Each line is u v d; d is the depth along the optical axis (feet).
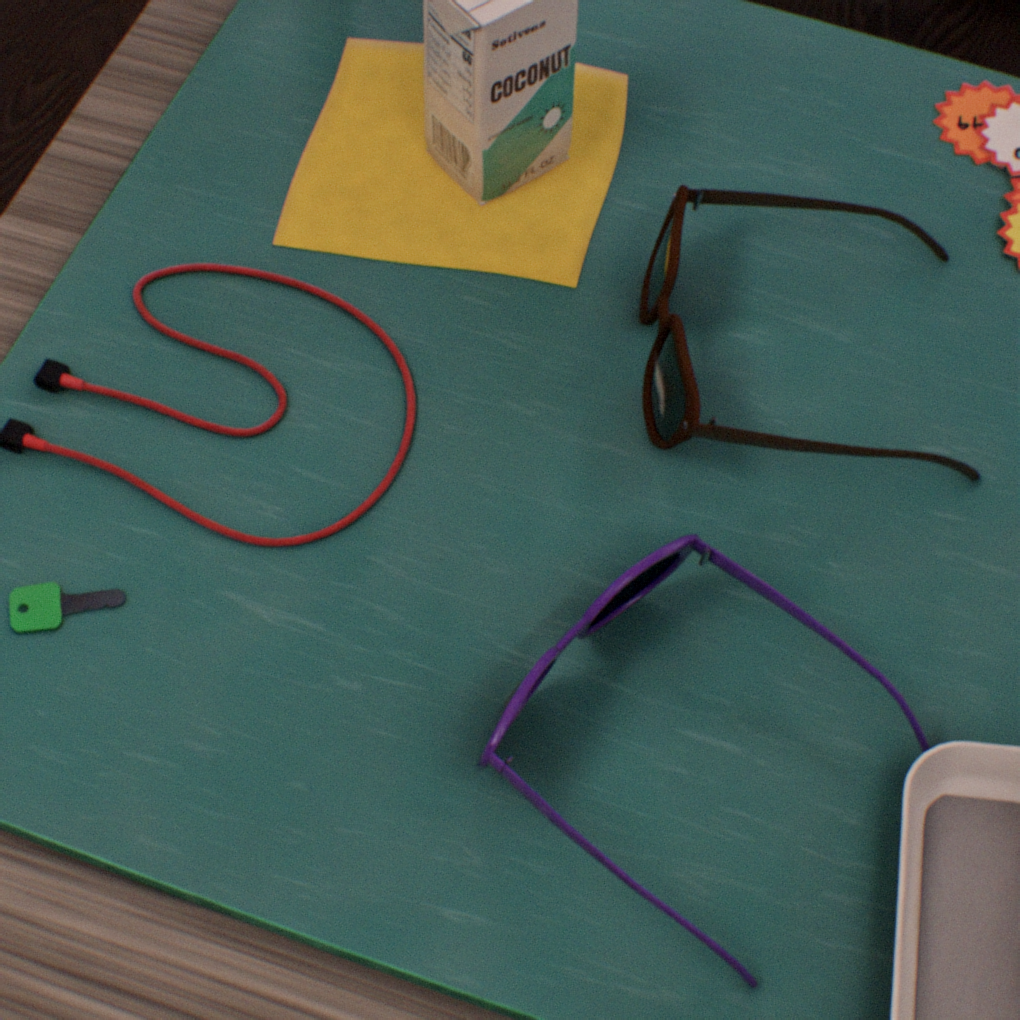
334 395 3.413
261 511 3.288
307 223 3.609
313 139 3.718
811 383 3.443
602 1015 2.847
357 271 3.556
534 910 2.931
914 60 3.861
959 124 3.770
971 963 2.879
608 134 3.735
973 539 3.282
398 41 3.860
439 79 3.511
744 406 3.415
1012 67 8.901
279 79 3.802
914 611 3.208
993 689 3.135
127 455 3.342
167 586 3.210
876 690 3.132
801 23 3.907
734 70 3.834
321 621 3.182
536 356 3.463
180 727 3.078
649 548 3.263
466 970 2.880
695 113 3.772
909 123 3.771
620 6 3.922
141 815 2.999
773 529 3.286
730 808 3.022
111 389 3.392
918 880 2.950
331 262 3.566
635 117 3.763
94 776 3.031
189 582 3.215
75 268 3.552
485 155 3.539
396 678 3.131
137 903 2.952
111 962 2.902
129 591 3.204
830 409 3.415
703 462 3.353
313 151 3.702
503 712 3.103
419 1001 2.881
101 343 3.464
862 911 2.936
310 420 3.385
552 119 3.580
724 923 2.924
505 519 3.288
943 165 3.716
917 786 2.994
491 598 3.209
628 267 3.570
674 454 3.361
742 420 3.400
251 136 3.724
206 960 2.908
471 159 3.566
